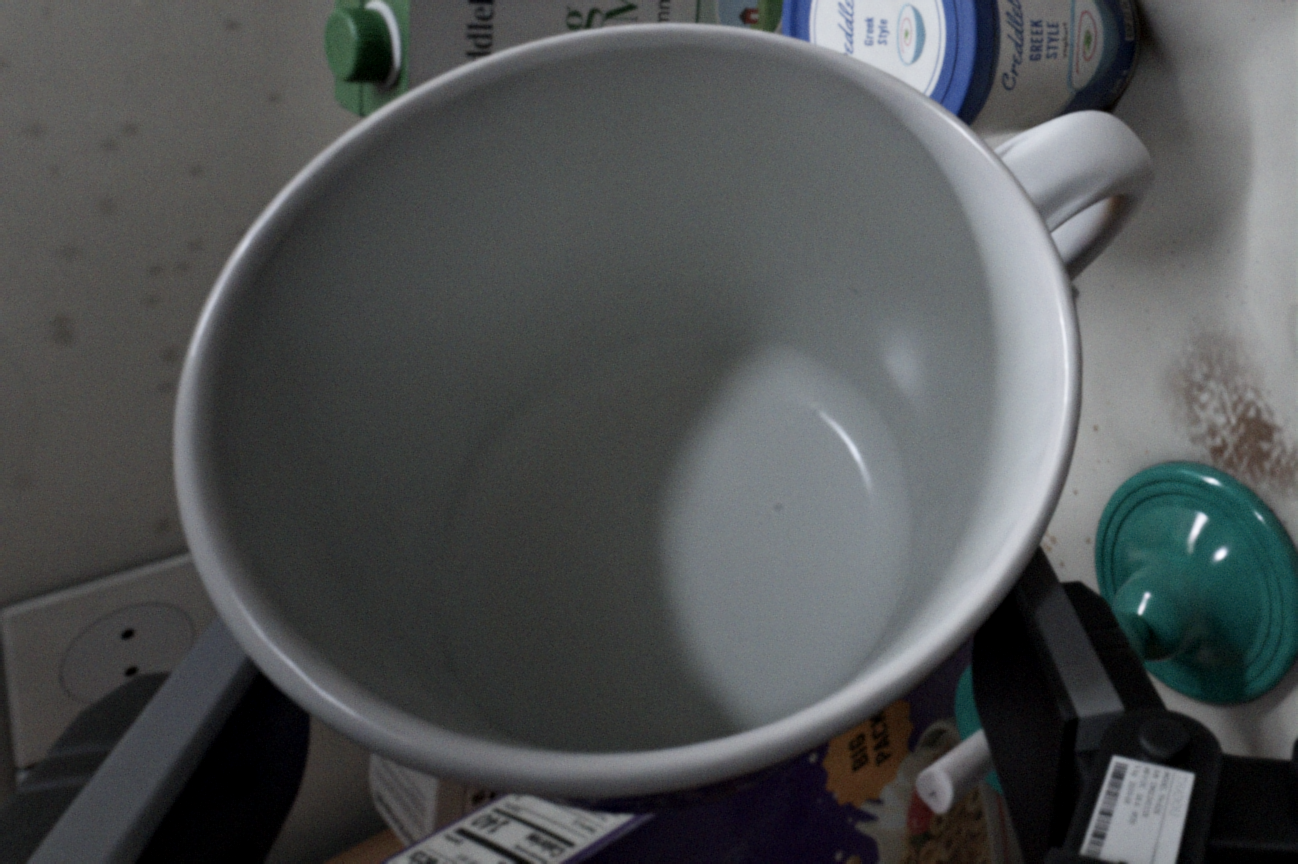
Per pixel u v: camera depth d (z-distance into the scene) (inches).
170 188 21.70
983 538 5.08
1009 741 4.95
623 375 7.49
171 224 21.78
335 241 4.40
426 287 5.20
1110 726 4.21
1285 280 16.54
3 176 19.72
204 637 4.08
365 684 3.59
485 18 15.48
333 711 3.40
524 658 6.52
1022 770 4.74
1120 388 18.40
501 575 6.69
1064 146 5.79
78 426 20.97
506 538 6.80
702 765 3.68
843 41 14.90
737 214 6.39
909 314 6.65
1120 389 18.40
